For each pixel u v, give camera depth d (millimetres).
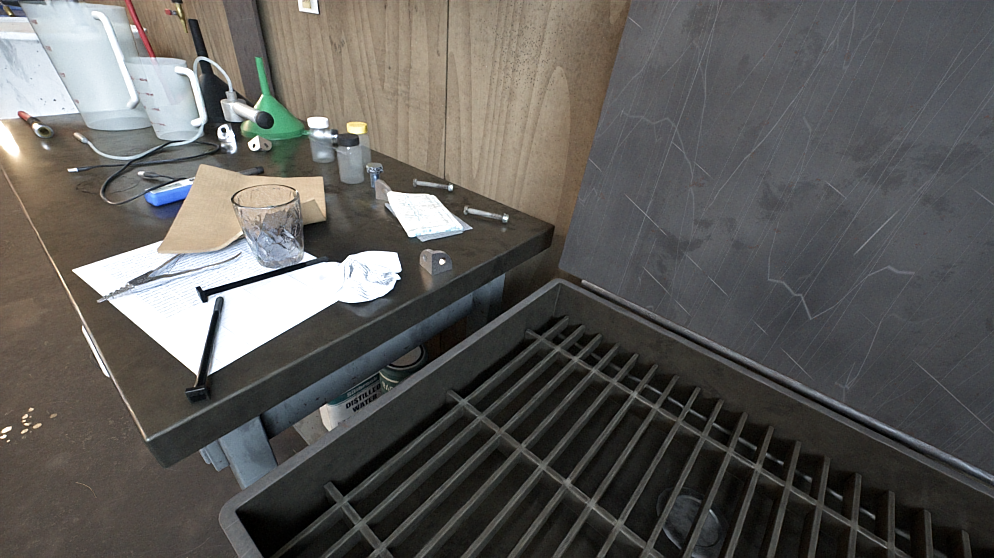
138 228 597
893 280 399
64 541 1041
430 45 797
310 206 578
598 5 571
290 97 1233
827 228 420
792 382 483
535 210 789
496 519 385
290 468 355
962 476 404
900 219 383
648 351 580
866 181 390
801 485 490
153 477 1191
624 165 534
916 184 369
